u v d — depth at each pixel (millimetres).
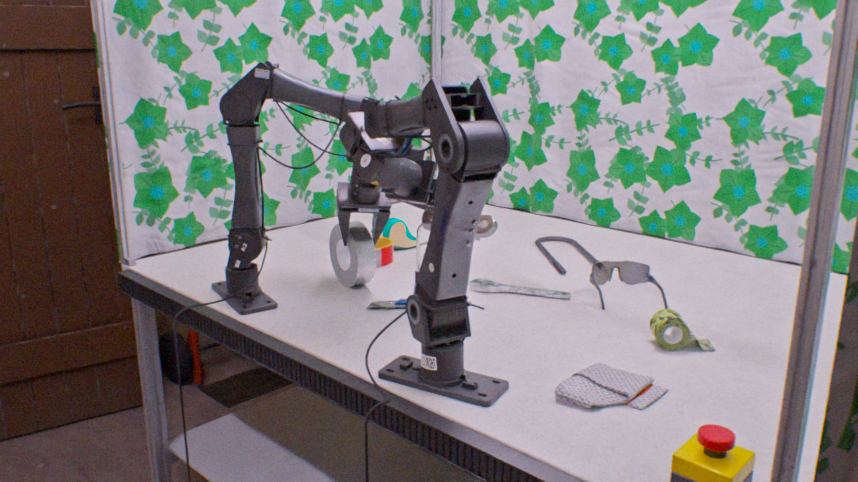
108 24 1564
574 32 1969
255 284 1426
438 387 1053
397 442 1814
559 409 1011
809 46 1573
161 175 1712
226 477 1664
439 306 1040
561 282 1543
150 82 1650
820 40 1557
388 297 1451
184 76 1728
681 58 1767
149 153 1684
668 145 1837
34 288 2185
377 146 1165
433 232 998
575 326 1305
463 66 2251
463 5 2209
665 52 1795
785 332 1278
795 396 667
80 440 2244
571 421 979
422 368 1072
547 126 2077
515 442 928
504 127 929
